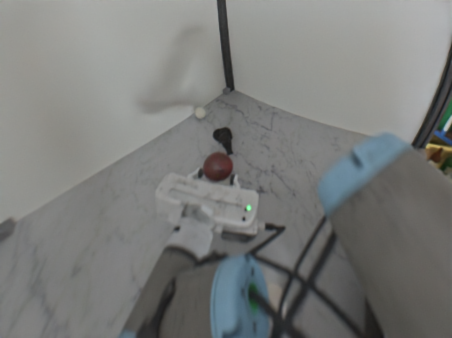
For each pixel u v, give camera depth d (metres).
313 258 0.112
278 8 0.530
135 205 0.184
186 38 0.546
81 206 0.143
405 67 0.308
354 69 0.398
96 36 0.302
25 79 0.158
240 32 0.648
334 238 0.054
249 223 0.129
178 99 0.502
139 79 0.393
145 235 0.135
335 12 0.420
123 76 0.353
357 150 0.062
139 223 0.152
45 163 0.147
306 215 0.188
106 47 0.322
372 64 0.365
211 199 0.166
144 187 0.232
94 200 0.165
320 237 0.142
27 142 0.133
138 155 0.321
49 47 0.207
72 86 0.237
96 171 0.228
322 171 0.290
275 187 0.264
